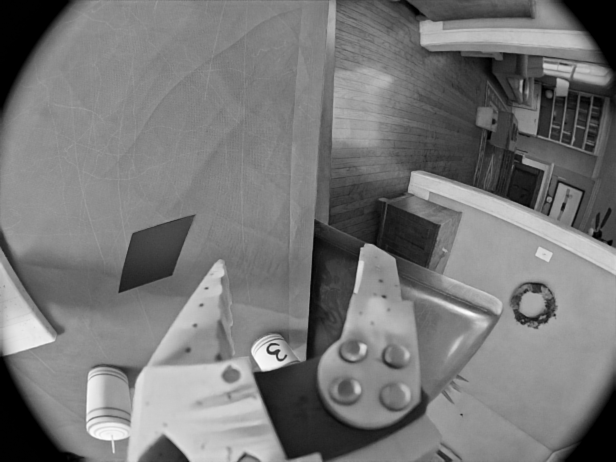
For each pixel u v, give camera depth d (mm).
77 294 121
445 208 1503
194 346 53
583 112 2408
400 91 1309
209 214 183
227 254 208
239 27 127
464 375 1637
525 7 505
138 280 157
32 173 74
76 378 127
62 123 79
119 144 115
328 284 398
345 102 1100
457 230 1485
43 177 81
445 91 1652
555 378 870
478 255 1422
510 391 1207
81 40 63
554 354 906
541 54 675
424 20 1082
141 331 173
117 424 107
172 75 118
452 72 1626
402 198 1628
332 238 410
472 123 2291
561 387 814
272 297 266
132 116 113
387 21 998
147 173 137
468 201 1391
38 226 86
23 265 81
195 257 189
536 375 1016
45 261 95
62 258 106
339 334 415
